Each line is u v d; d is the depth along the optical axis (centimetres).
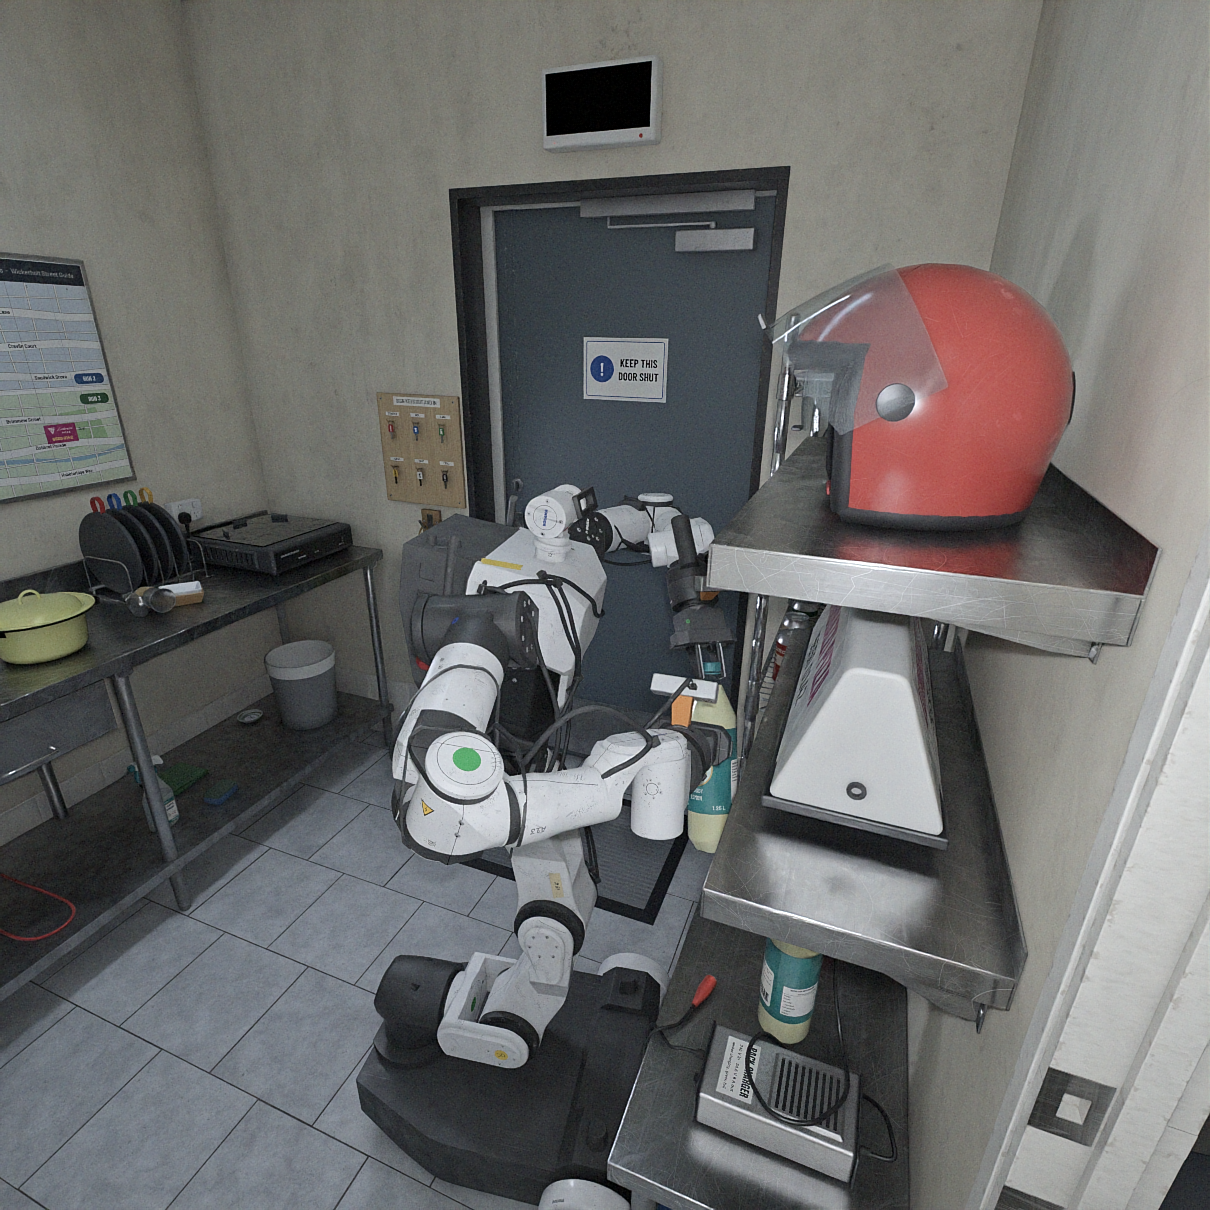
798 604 170.8
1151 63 67.1
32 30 190.4
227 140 237.3
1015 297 59.0
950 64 160.5
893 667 72.7
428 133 210.9
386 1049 154.4
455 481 249.4
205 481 260.4
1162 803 43.0
